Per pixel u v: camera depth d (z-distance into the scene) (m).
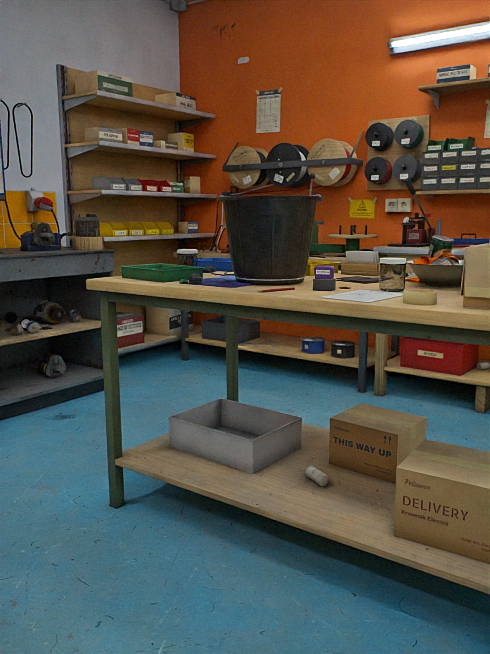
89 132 3.962
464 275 1.398
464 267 1.399
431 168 3.618
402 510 1.635
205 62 4.679
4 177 3.516
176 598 1.699
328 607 1.659
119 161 4.421
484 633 1.554
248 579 1.788
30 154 3.855
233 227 1.870
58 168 4.033
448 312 1.362
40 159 3.917
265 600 1.690
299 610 1.646
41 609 1.653
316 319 1.604
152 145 4.319
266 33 4.327
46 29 3.853
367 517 1.765
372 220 4.066
